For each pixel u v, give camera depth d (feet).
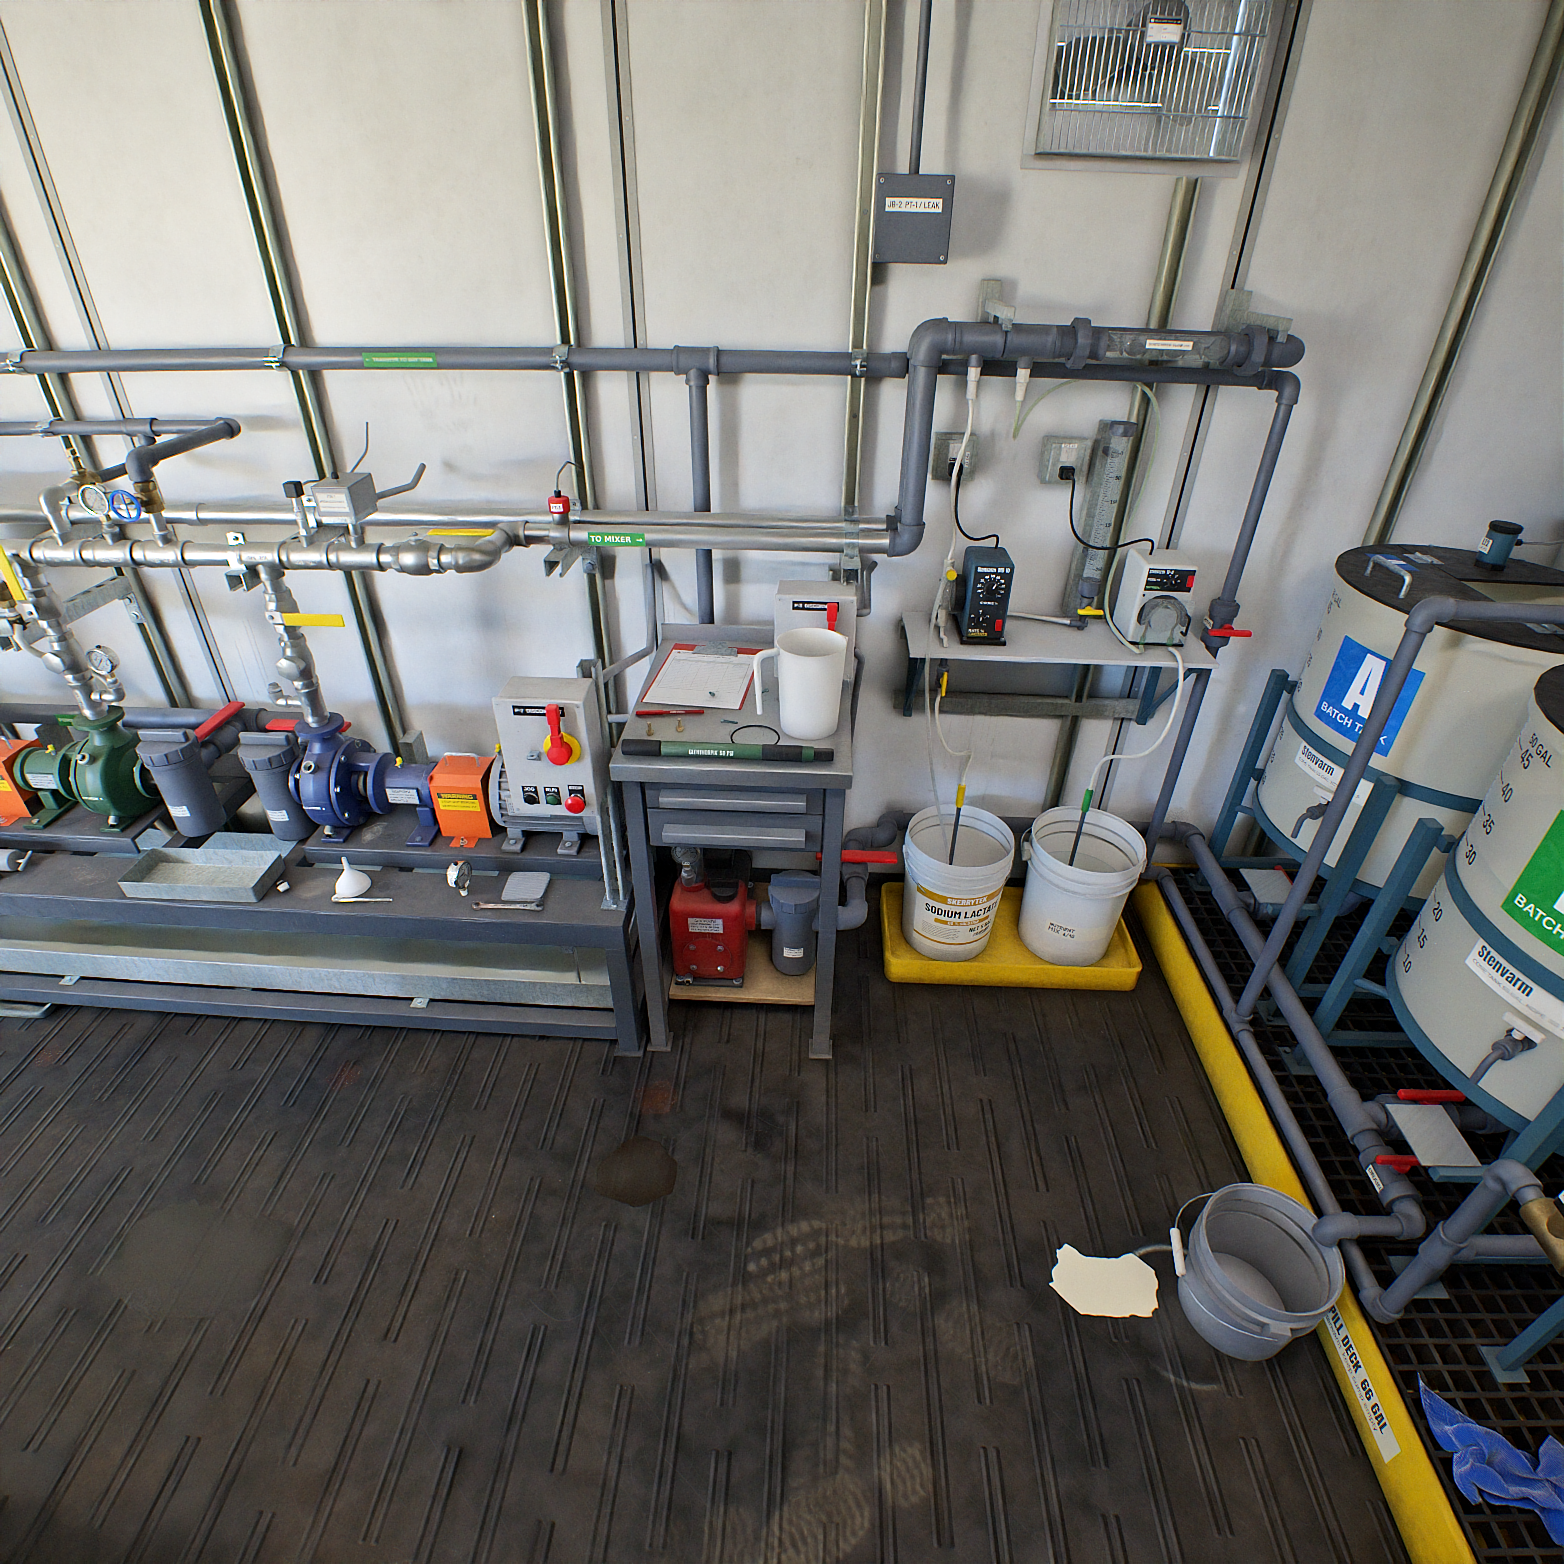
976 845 8.008
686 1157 6.241
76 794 6.589
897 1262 5.606
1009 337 5.272
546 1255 5.603
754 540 6.100
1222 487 6.550
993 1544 4.324
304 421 6.471
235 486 6.897
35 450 6.783
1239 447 6.378
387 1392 4.877
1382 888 5.501
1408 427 6.179
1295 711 6.455
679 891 6.868
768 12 5.084
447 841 6.786
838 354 5.909
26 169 5.664
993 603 6.374
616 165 5.563
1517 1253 4.211
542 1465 4.597
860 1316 5.311
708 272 5.907
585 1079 6.808
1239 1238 5.533
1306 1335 5.201
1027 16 5.032
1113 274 5.789
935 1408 4.873
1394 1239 5.239
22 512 6.610
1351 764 5.199
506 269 5.945
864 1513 4.439
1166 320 5.898
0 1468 4.434
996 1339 5.199
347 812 6.636
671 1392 4.927
